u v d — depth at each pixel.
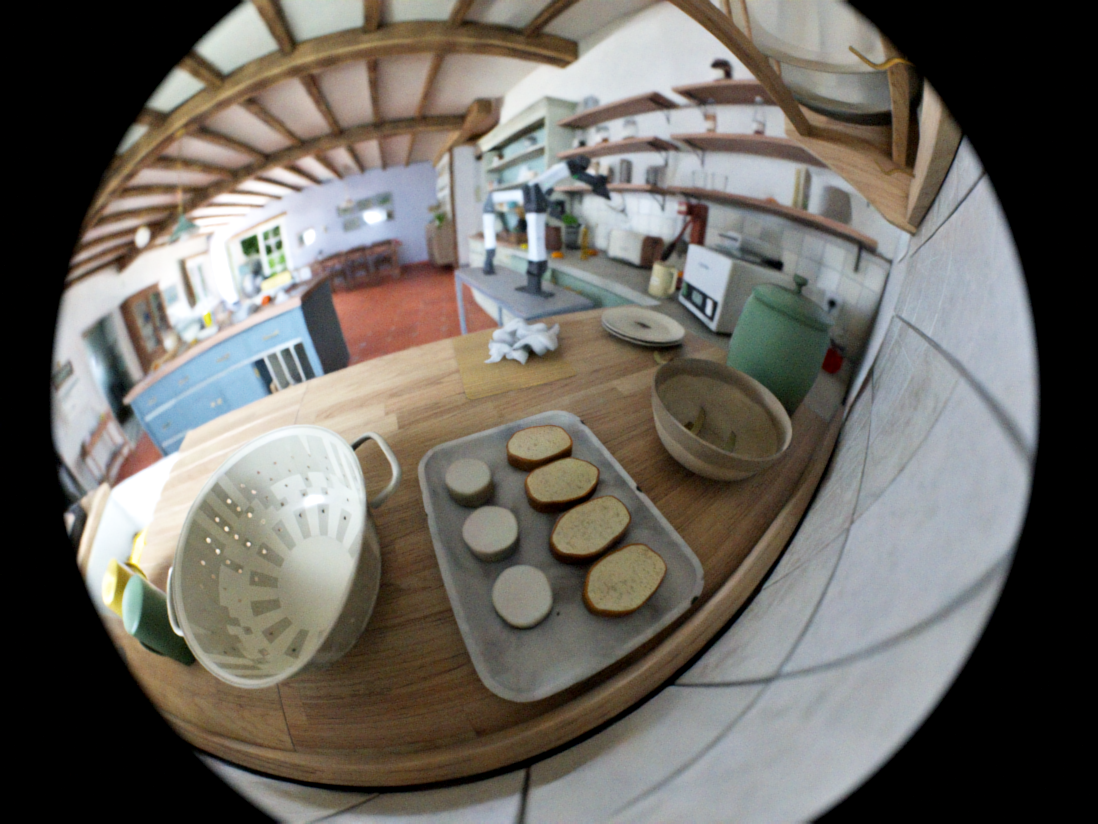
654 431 0.367
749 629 0.099
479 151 4.889
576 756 0.064
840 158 0.149
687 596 0.183
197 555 0.087
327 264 4.151
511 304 1.048
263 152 1.318
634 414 0.396
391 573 0.207
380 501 0.171
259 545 0.166
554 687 0.131
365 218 5.091
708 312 0.678
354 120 1.782
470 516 0.237
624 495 0.281
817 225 0.553
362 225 5.156
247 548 0.152
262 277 1.358
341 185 4.270
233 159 0.991
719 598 0.154
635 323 0.631
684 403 0.374
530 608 0.174
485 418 0.385
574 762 0.058
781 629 0.069
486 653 0.155
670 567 0.216
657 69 0.763
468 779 0.065
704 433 0.351
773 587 0.125
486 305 3.211
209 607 0.067
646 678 0.113
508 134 1.908
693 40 0.476
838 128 0.117
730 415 0.350
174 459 0.266
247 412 0.372
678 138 0.812
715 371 0.358
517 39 0.865
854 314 0.590
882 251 0.396
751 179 0.771
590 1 0.480
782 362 0.309
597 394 0.433
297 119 1.128
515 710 0.123
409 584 0.201
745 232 0.912
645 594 0.182
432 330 2.857
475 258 3.062
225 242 2.991
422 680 0.134
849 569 0.055
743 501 0.268
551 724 0.092
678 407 0.370
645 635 0.160
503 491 0.289
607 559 0.210
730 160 0.805
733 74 0.489
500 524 0.232
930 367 0.050
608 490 0.290
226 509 0.143
